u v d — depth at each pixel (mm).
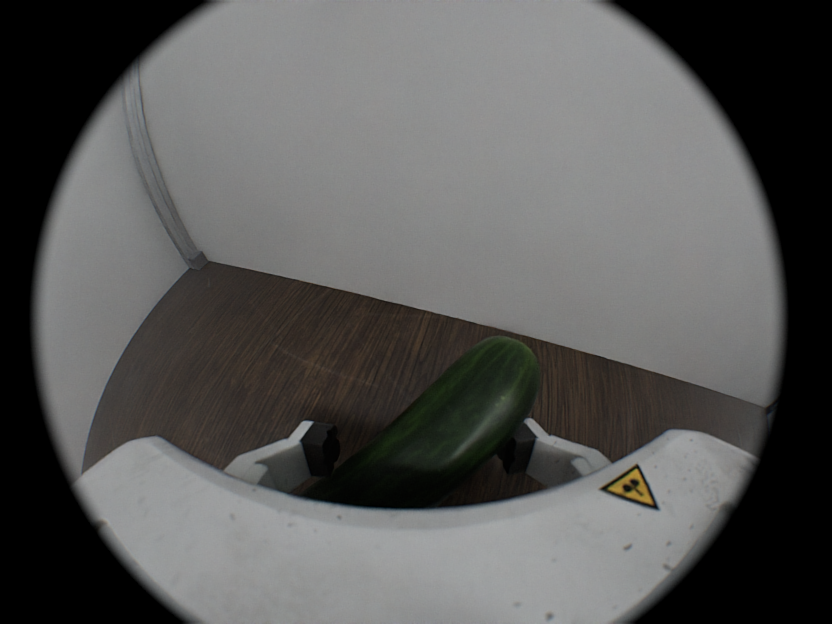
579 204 93
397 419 77
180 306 230
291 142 114
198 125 96
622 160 60
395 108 87
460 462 57
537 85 54
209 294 242
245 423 140
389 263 183
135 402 124
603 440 123
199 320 211
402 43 53
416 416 71
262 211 176
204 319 212
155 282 228
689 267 70
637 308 119
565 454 54
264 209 173
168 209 201
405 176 120
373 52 59
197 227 233
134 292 185
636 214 76
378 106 87
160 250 223
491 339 77
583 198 89
